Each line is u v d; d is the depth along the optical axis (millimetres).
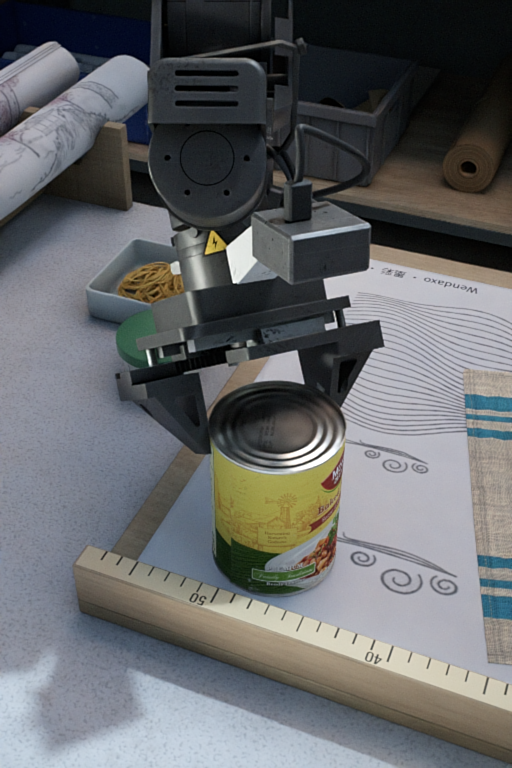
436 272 848
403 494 640
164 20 539
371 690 515
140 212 949
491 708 486
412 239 2388
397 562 595
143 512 627
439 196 2224
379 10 2786
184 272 545
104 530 631
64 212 948
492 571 589
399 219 2211
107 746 514
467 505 633
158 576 548
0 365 763
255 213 463
